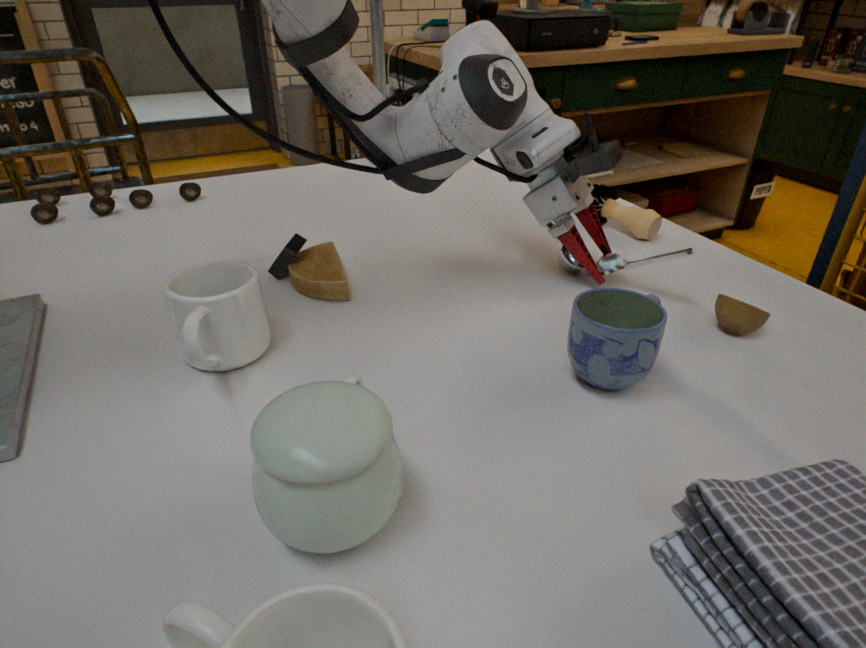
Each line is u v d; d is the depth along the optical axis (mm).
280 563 422
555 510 463
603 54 2007
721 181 2830
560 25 1932
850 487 403
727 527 358
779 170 3746
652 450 520
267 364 631
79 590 404
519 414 561
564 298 755
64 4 3318
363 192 1103
